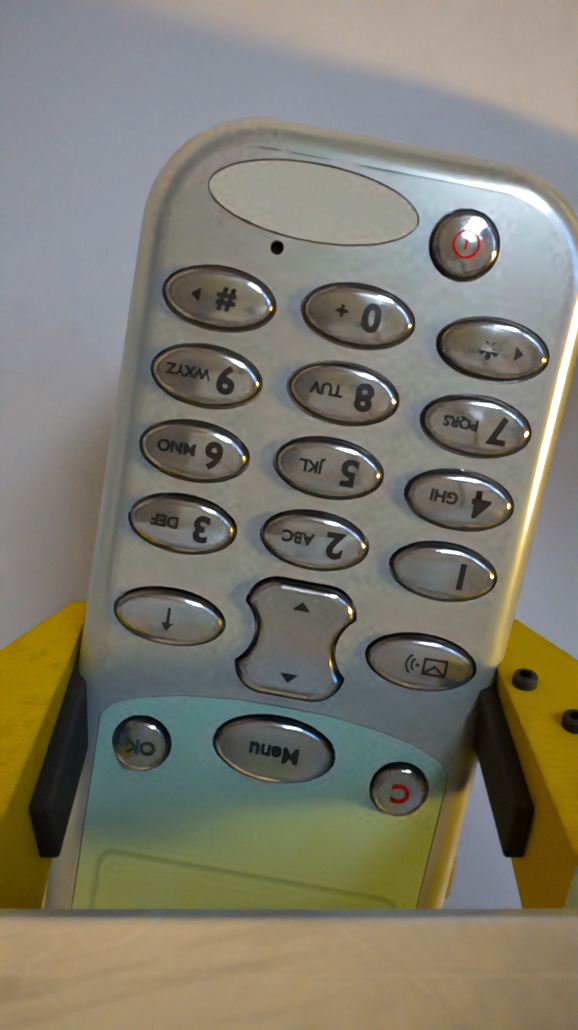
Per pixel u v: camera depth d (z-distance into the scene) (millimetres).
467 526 87
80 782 95
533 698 87
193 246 84
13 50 177
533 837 79
